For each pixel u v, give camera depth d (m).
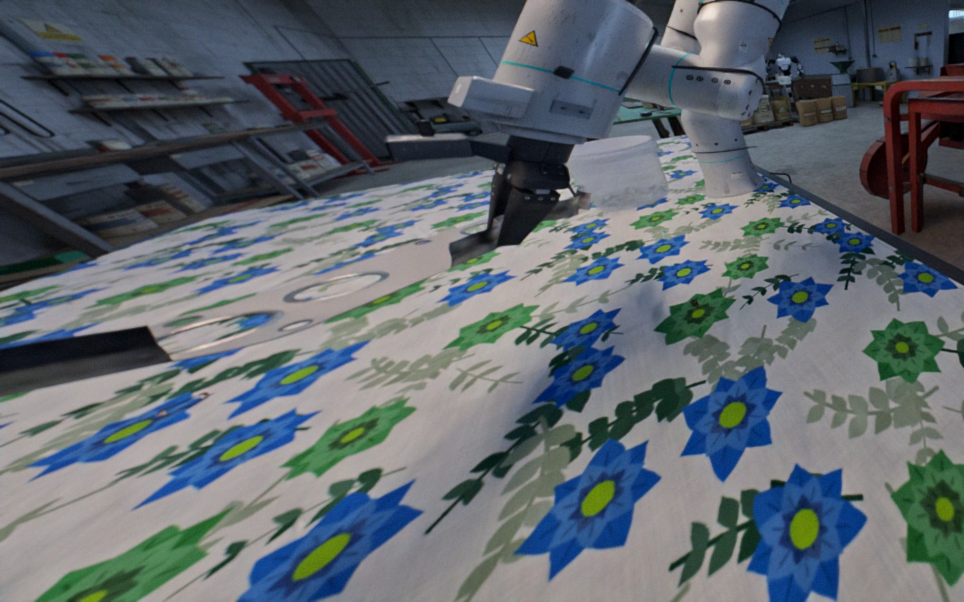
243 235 0.755
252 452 0.277
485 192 0.940
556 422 0.283
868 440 0.252
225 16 3.556
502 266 0.540
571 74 0.288
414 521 0.225
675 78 0.382
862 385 0.296
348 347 0.388
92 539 0.228
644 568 0.195
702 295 0.432
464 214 0.783
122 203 2.175
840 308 0.391
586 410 0.292
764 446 0.254
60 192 1.546
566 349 0.361
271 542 0.219
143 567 0.212
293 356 0.380
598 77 0.308
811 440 0.255
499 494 0.236
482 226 0.705
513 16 6.287
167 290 0.543
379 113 4.132
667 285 0.458
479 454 0.263
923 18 5.371
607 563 0.198
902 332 0.350
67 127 2.118
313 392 0.331
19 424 0.320
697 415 0.280
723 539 0.205
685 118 0.695
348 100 3.958
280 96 3.252
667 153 1.252
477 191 0.955
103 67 2.314
